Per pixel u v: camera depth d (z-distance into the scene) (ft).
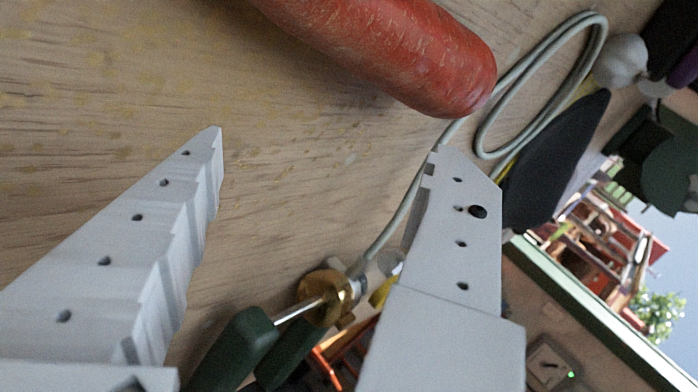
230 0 0.428
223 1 0.424
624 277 25.993
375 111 0.754
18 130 0.376
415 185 0.954
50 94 0.373
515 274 9.624
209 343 0.933
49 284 0.212
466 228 0.279
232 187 0.625
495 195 0.312
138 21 0.382
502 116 1.243
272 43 0.498
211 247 0.695
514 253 9.556
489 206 0.301
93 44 0.370
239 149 0.584
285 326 1.193
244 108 0.539
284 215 0.783
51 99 0.377
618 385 8.699
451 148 0.354
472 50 0.572
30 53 0.343
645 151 3.468
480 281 0.245
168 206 0.263
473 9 0.747
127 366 0.166
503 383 0.168
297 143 0.663
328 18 0.391
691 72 1.620
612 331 8.685
